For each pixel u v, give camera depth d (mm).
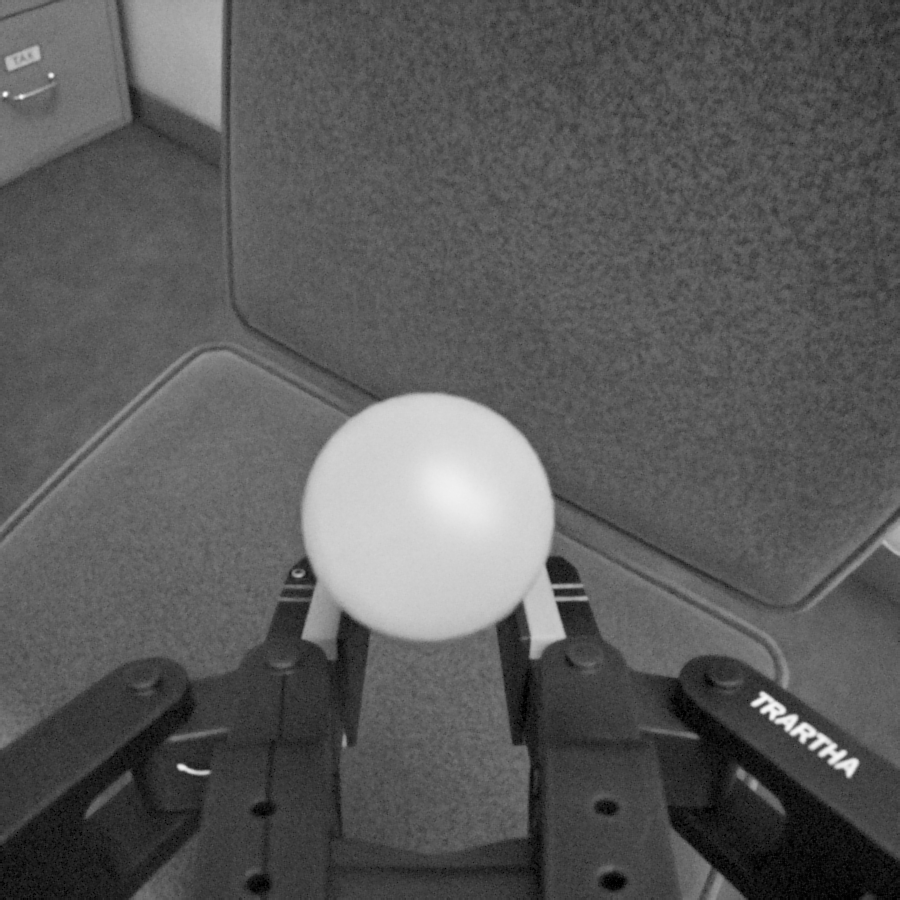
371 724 337
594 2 231
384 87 293
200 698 89
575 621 109
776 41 211
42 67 1197
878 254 235
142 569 367
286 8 290
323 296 401
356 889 58
